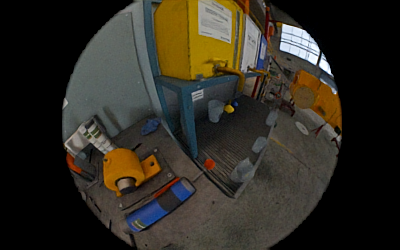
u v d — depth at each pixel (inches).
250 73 21.06
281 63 224.71
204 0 3.40
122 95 13.84
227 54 11.90
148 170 9.97
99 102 9.98
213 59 8.31
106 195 5.90
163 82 12.48
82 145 7.62
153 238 3.65
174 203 6.81
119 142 14.80
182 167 12.19
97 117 10.65
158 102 23.58
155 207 5.91
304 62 142.70
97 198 4.49
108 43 5.32
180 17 5.03
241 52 14.59
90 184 5.41
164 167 11.43
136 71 13.49
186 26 5.61
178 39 7.62
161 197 6.99
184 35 6.65
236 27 9.06
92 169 7.25
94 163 9.25
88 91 6.87
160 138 16.29
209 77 12.47
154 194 8.20
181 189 7.90
